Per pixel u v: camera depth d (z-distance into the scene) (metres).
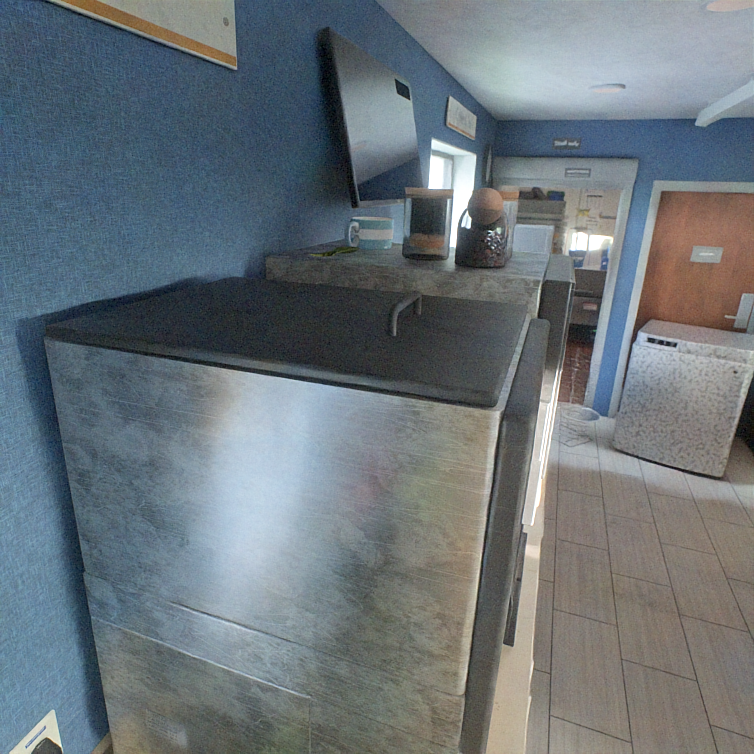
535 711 2.086
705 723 2.067
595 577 2.817
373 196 1.479
